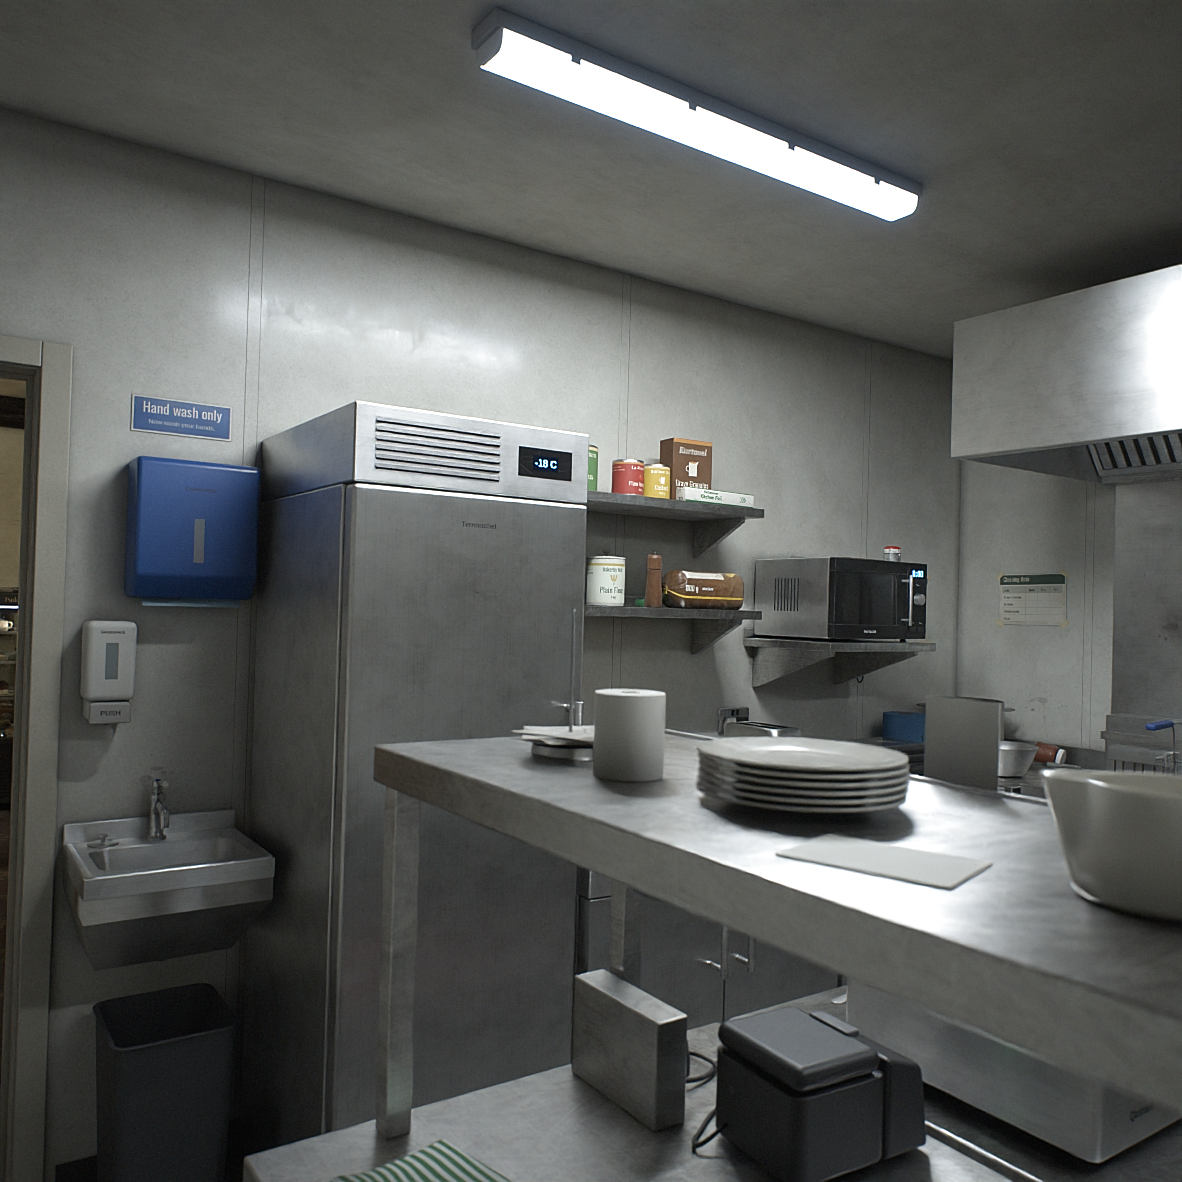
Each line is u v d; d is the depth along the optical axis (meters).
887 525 4.113
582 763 0.994
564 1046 2.404
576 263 3.229
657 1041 1.096
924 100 2.166
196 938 2.322
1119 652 3.794
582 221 2.899
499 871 2.299
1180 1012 0.400
